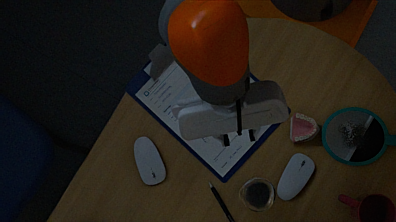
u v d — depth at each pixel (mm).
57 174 2440
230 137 1680
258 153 1679
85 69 2476
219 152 1677
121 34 2486
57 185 2436
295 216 1660
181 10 1163
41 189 2436
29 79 2479
